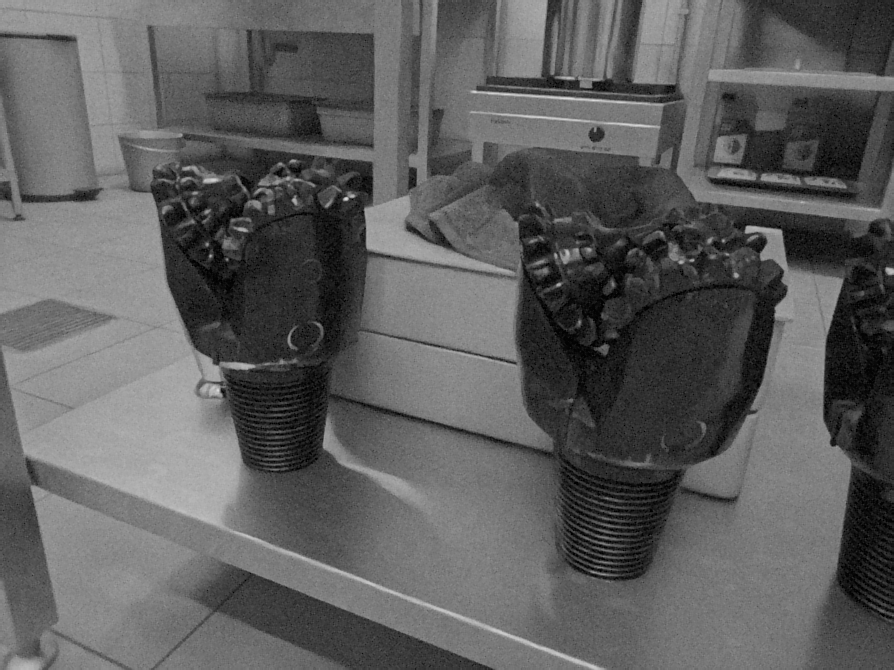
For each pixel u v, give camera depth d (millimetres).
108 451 543
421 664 609
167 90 3017
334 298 451
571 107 2054
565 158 2726
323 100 2811
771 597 426
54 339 1237
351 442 573
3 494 517
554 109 2076
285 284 429
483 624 394
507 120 2146
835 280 1864
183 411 608
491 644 394
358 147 2474
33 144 2213
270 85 3176
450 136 2895
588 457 380
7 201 2271
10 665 577
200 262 451
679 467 372
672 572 443
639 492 398
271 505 488
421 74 2185
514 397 564
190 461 535
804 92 2323
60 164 2271
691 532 483
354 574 427
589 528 421
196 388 640
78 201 2325
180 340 1259
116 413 599
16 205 2020
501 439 584
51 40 2152
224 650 613
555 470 436
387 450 564
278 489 506
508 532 473
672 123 2212
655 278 332
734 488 513
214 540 469
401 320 583
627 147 2025
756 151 2440
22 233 1904
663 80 2490
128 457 536
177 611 652
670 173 584
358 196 505
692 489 526
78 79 2275
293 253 423
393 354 600
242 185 473
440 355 580
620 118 2007
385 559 441
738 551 466
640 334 327
